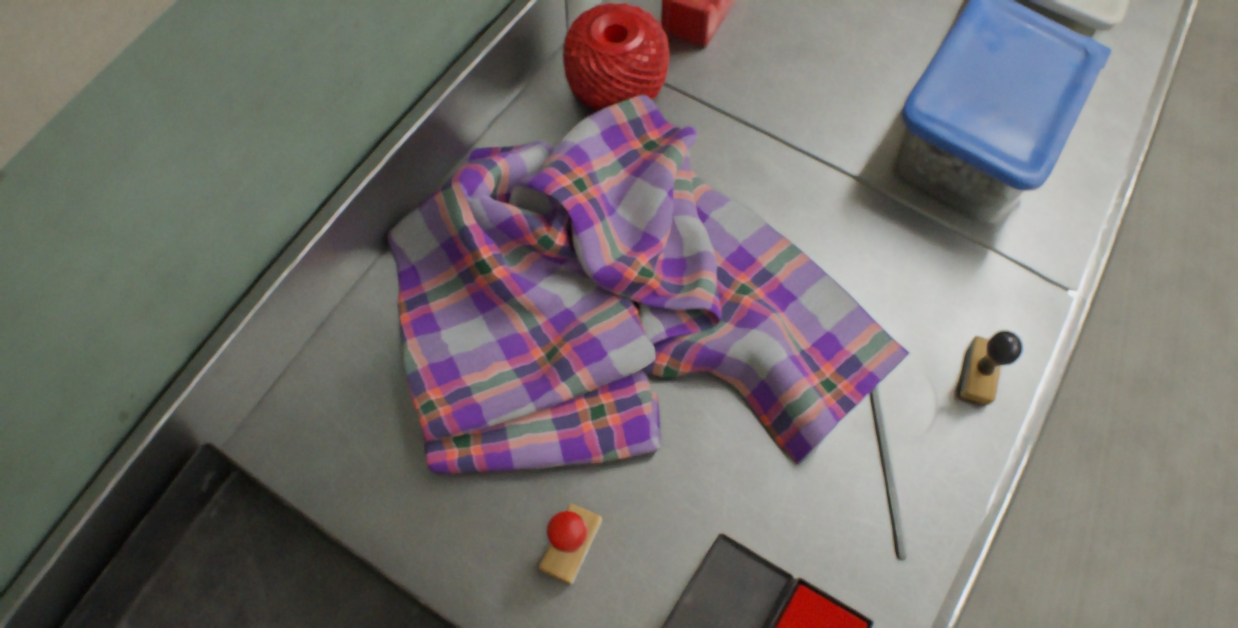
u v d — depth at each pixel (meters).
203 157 0.577
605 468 0.723
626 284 0.758
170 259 0.598
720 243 0.804
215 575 0.680
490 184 0.774
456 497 0.713
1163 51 0.926
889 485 0.709
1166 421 1.620
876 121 0.876
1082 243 0.814
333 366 0.763
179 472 0.687
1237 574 1.487
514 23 0.807
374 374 0.760
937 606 0.671
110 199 0.519
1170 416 1.625
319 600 0.672
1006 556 1.515
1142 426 1.617
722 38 0.925
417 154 0.778
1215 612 1.459
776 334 0.735
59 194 0.481
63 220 0.493
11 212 0.456
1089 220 0.825
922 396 0.748
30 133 0.442
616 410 0.728
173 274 0.608
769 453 0.727
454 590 0.681
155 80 0.504
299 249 0.700
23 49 0.413
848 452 0.727
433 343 0.756
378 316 0.784
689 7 0.874
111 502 0.623
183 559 0.685
